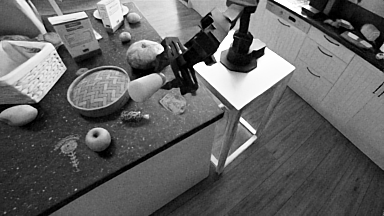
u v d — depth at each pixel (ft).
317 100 6.334
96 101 2.043
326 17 5.636
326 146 5.719
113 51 2.955
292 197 4.449
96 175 1.619
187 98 2.517
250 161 5.032
